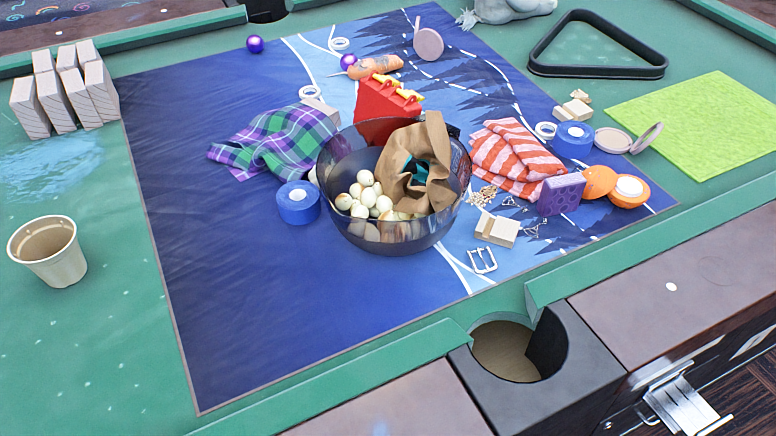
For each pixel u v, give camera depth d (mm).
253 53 1298
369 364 697
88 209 949
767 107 1129
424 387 674
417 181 891
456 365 693
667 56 1276
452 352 704
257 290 827
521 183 964
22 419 694
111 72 1248
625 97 1165
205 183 990
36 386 724
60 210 948
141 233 909
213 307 806
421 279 838
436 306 804
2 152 1056
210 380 727
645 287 774
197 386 721
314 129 1031
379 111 952
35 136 1073
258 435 636
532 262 859
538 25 1382
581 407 691
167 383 726
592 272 794
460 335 725
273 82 1213
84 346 765
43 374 736
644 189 919
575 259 864
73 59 1118
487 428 639
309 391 672
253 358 749
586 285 779
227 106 1152
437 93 1178
